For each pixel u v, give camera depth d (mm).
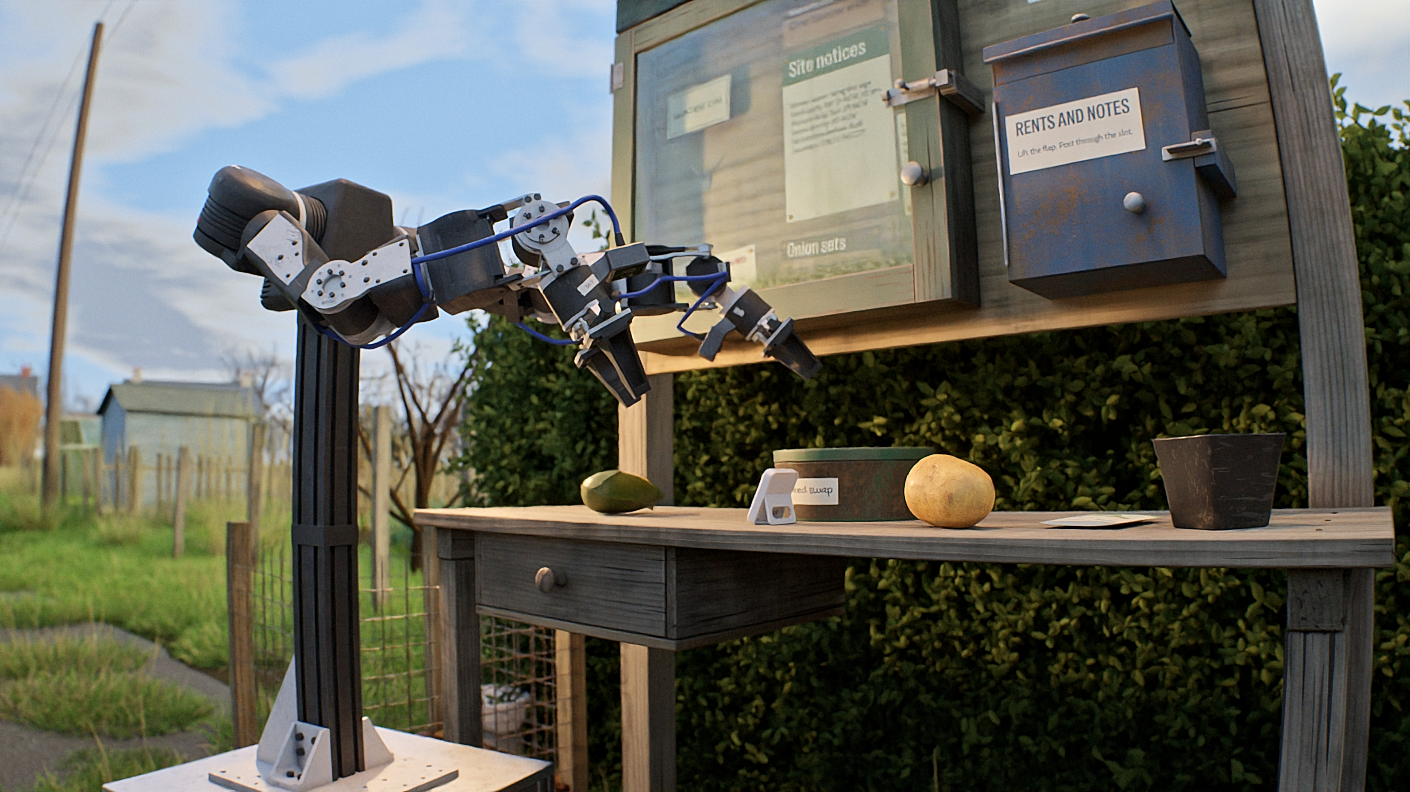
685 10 1518
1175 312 1039
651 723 1598
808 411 1979
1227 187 958
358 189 1083
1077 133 993
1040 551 719
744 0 1427
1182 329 1379
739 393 2007
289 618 4341
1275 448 683
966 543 765
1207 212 927
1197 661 1312
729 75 1536
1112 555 677
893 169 1328
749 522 1050
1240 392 1279
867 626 1754
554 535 1137
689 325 1458
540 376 2460
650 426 1654
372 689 3087
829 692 1857
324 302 859
